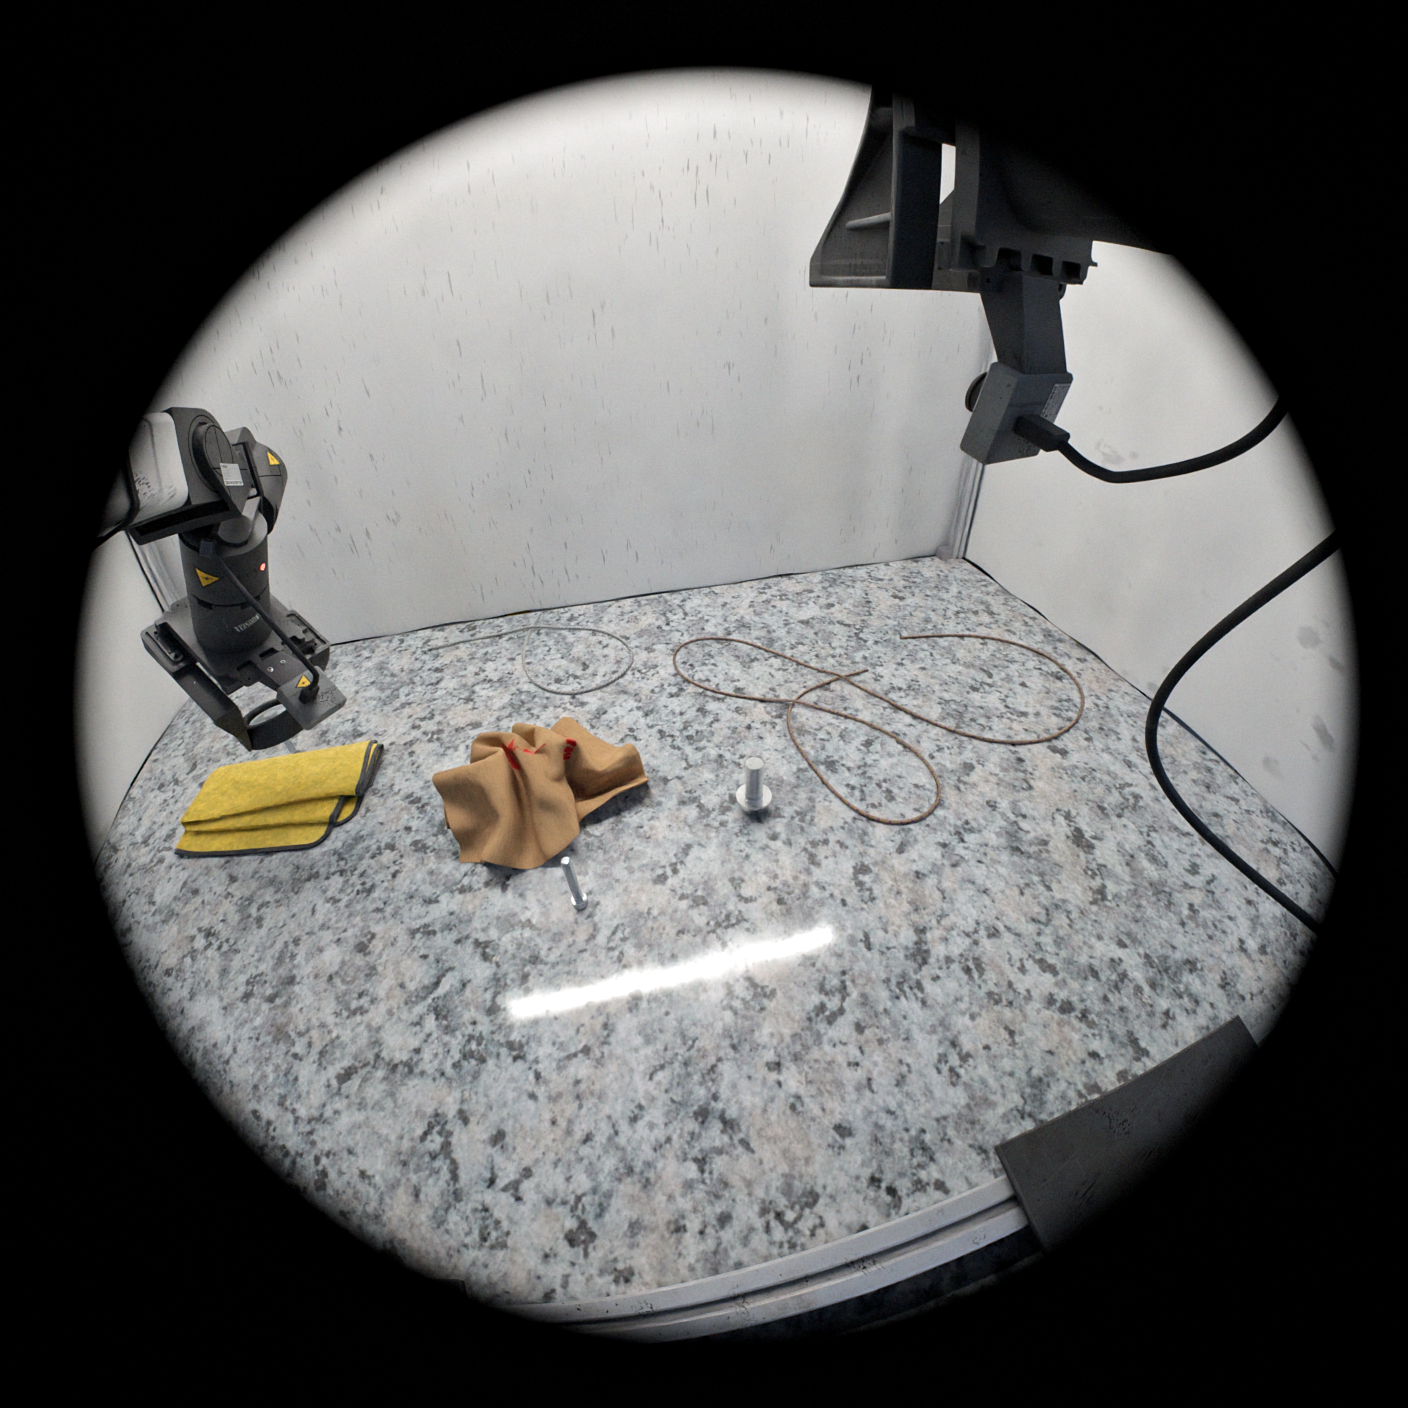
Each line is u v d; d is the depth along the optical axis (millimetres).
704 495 764
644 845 474
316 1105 310
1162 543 552
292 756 549
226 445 293
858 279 199
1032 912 409
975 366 736
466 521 708
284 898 434
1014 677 645
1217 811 472
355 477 638
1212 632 153
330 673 701
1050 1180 245
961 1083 320
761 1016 361
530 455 680
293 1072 325
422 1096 320
